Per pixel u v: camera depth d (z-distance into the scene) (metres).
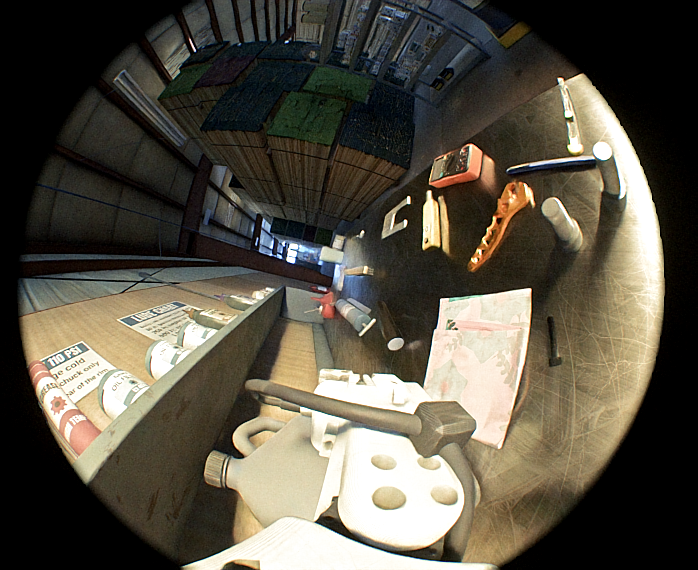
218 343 0.304
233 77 1.575
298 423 0.185
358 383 0.089
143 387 0.145
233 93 1.637
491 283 0.193
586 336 0.063
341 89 2.023
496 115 0.778
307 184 3.594
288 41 1.645
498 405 0.129
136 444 0.063
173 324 0.760
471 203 0.242
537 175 0.118
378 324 0.511
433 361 0.262
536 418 0.084
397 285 0.456
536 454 0.062
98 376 0.205
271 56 1.709
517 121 0.122
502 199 0.172
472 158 0.209
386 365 0.409
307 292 1.479
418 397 0.085
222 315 0.531
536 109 0.082
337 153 2.460
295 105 1.962
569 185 0.078
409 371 0.320
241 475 0.109
